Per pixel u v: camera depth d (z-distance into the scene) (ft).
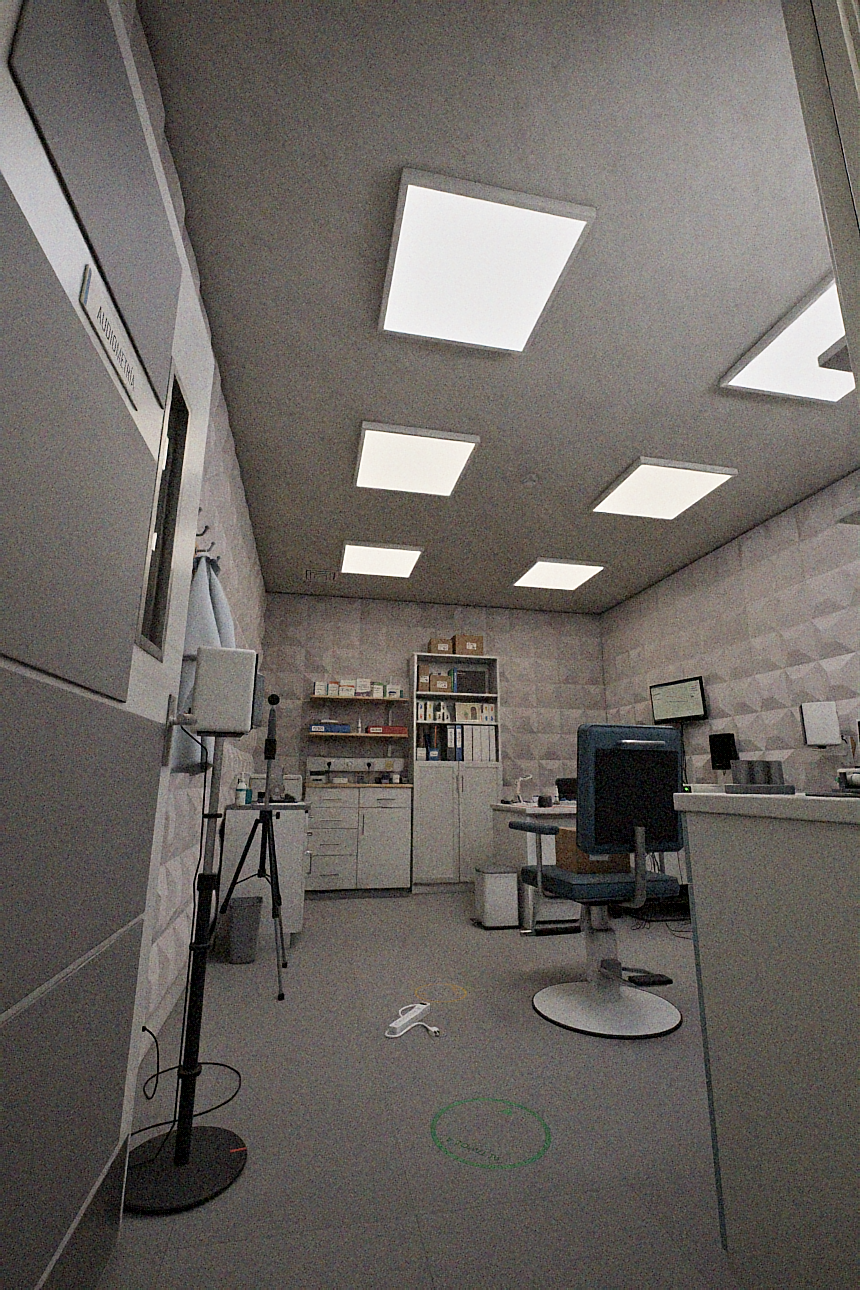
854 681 10.299
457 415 9.074
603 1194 4.223
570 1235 3.838
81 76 2.468
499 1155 4.656
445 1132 4.956
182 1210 4.036
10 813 2.176
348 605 17.875
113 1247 3.616
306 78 4.736
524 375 8.172
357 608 17.988
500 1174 4.430
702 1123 5.114
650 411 8.943
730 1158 3.249
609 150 5.258
